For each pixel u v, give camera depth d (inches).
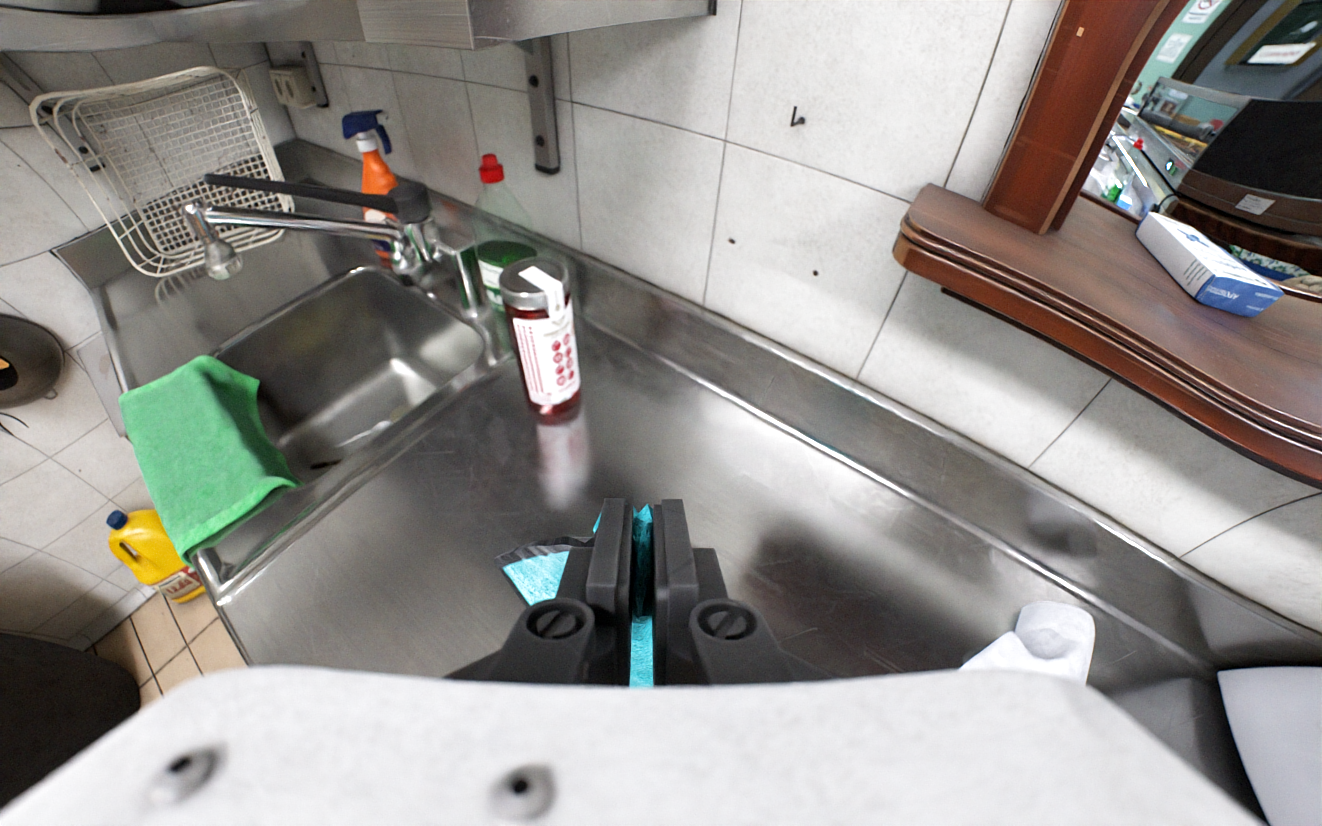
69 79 24.54
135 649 39.96
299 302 29.77
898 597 17.69
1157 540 14.44
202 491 18.97
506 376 24.97
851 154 14.54
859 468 21.76
